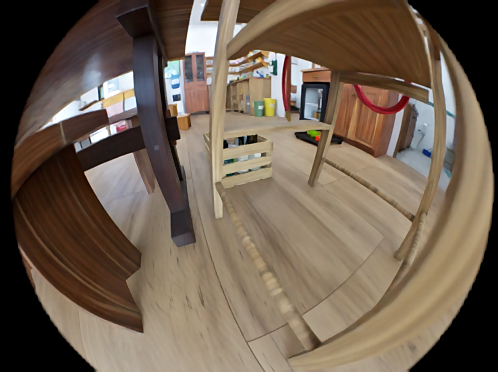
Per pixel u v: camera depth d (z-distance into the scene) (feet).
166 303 0.866
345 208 1.840
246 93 10.250
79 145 6.904
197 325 0.753
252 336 0.708
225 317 0.840
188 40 8.597
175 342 0.581
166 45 1.107
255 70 10.488
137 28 0.375
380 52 0.334
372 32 0.207
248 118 8.775
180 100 11.006
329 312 0.800
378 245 1.252
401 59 0.267
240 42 0.482
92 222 0.621
